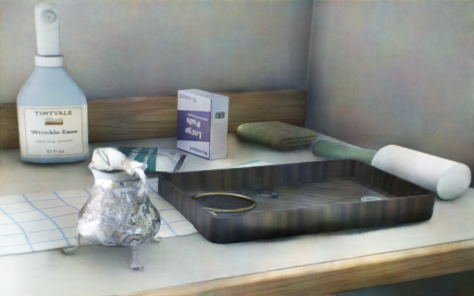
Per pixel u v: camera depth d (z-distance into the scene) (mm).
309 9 1190
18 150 1050
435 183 869
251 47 1176
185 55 1137
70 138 980
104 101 1084
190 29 1123
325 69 1194
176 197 799
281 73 1216
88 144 1093
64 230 755
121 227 660
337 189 903
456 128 969
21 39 1030
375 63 1086
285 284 672
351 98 1148
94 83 1096
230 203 841
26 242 720
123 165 691
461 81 948
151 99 1111
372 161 943
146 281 648
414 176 892
